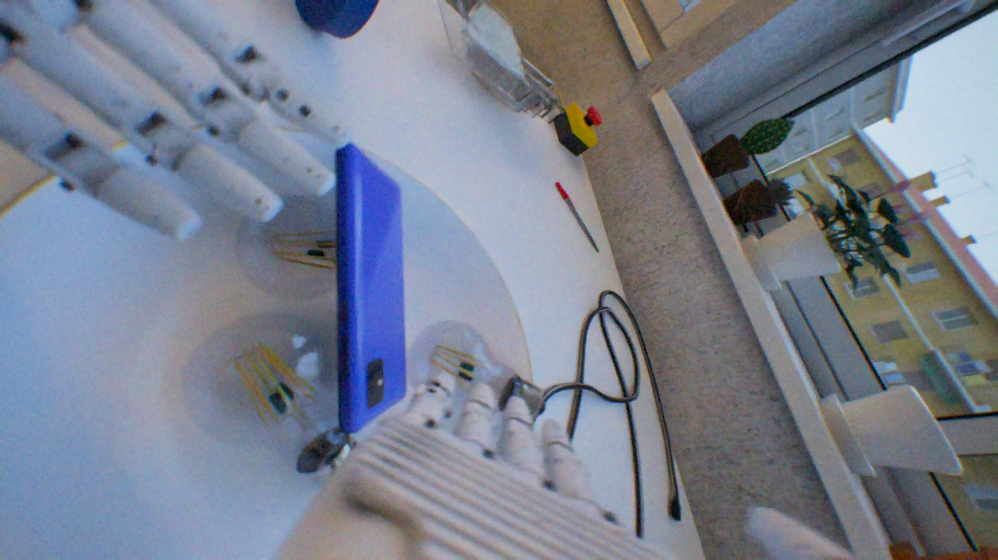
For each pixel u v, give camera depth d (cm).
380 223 20.8
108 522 12.9
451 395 15.1
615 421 46.3
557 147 70.5
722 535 53.4
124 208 10.4
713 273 61.9
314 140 22.3
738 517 52.5
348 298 17.5
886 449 45.9
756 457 52.6
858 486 48.6
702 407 58.7
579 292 53.0
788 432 50.8
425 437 7.2
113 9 10.7
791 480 49.5
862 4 63.9
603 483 39.3
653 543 41.9
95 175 10.3
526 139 60.7
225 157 12.0
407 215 28.0
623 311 62.7
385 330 20.6
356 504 5.1
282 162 12.7
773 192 65.8
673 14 82.3
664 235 69.3
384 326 20.5
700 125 86.1
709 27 72.1
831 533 45.9
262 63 13.1
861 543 43.0
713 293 61.2
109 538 12.7
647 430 51.9
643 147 76.5
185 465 15.7
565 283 50.9
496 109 56.5
